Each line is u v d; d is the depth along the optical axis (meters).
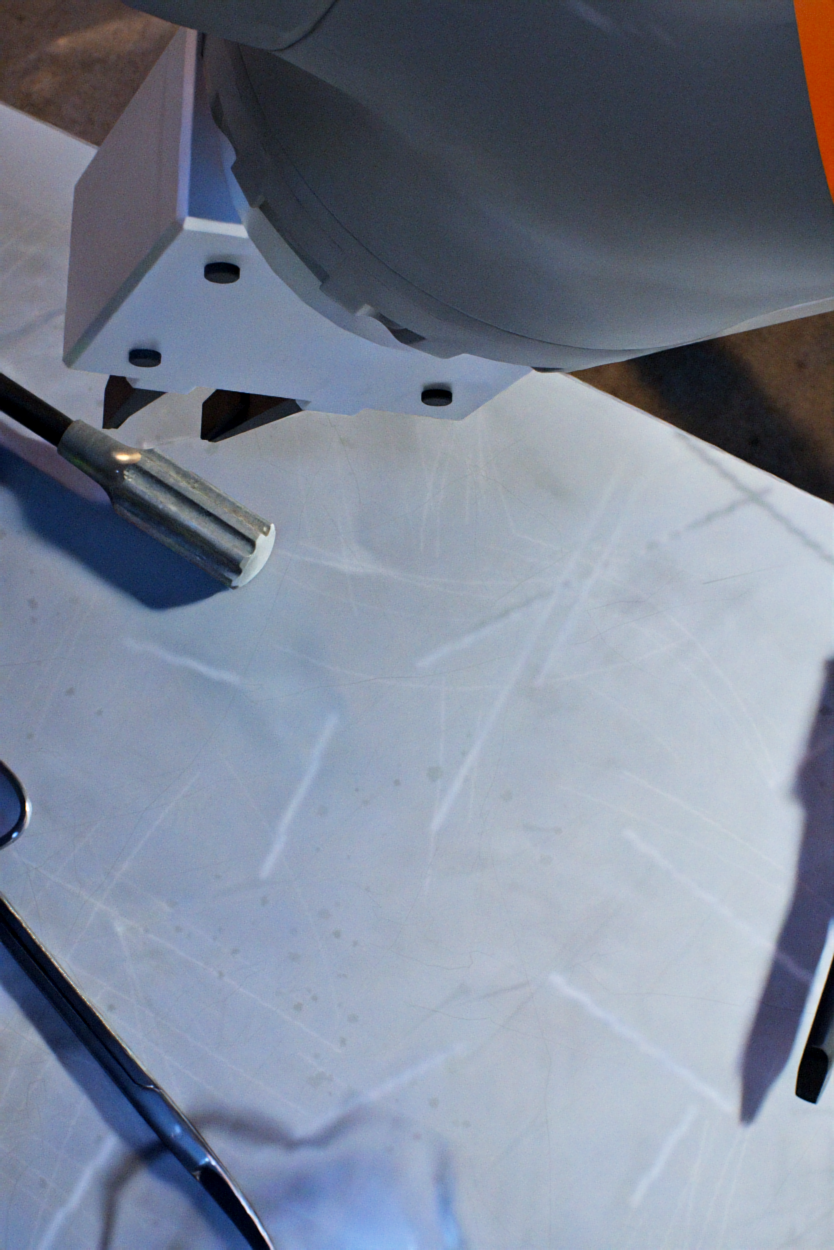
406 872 0.600
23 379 0.625
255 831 0.602
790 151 0.248
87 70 1.546
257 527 0.601
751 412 1.496
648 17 0.237
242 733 0.607
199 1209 0.586
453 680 0.608
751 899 0.597
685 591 0.611
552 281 0.320
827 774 0.602
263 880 0.600
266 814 0.603
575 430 0.619
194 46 0.403
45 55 1.549
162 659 0.611
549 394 0.621
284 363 0.465
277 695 0.608
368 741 0.606
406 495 0.617
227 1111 0.589
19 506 0.619
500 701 0.607
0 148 0.636
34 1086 0.592
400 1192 0.586
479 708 0.607
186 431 0.621
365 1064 0.591
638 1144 0.587
